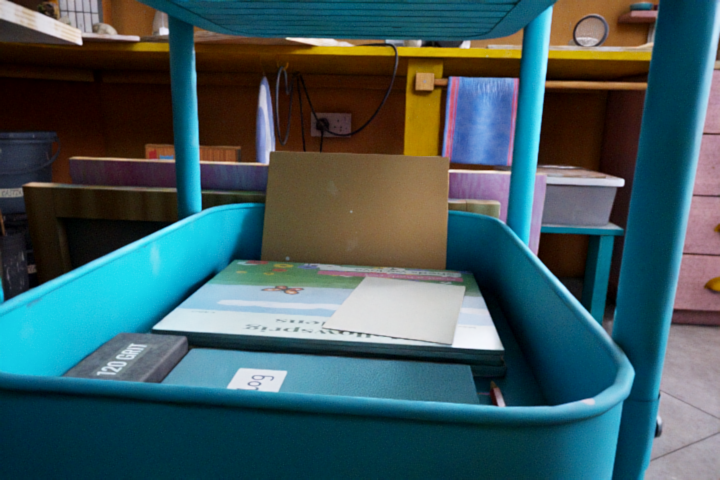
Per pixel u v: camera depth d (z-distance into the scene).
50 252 0.701
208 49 1.318
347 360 0.393
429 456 0.210
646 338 0.256
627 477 0.273
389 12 0.447
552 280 0.370
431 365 0.388
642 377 0.261
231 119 2.030
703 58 0.227
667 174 0.239
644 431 0.266
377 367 0.383
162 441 0.219
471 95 1.295
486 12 0.436
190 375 0.364
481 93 1.292
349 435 0.211
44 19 0.576
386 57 1.331
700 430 1.046
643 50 1.268
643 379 0.261
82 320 0.370
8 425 0.225
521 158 0.534
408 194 0.634
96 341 0.388
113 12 1.979
